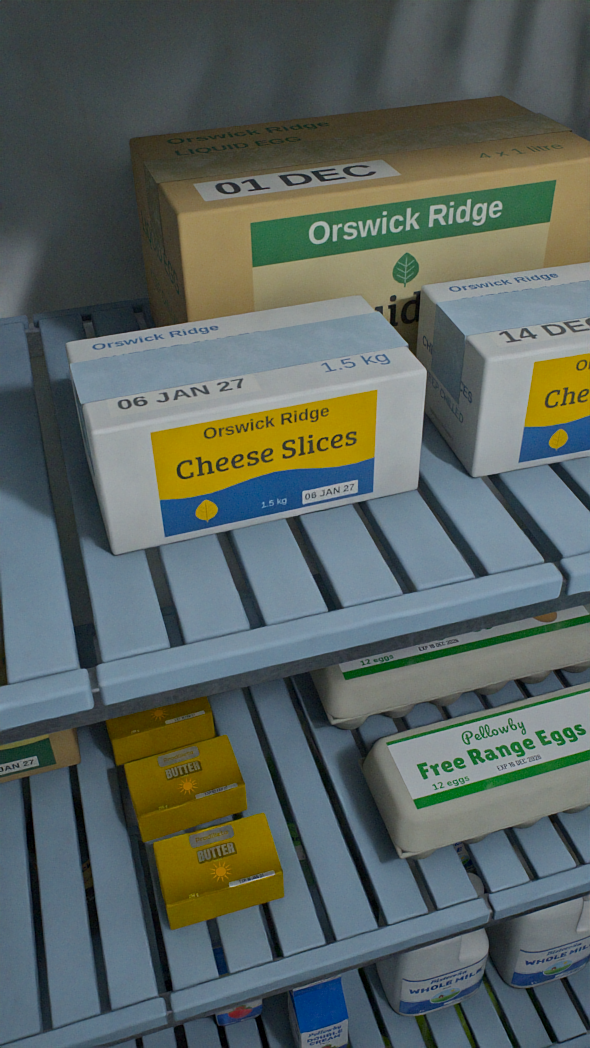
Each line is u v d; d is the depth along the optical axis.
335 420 0.551
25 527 0.584
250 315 0.609
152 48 0.753
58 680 0.487
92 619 1.102
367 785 0.879
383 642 0.535
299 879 0.806
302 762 0.900
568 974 1.124
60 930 0.774
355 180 0.630
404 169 0.646
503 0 0.812
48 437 0.939
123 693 0.493
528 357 0.566
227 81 0.785
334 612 0.522
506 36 0.832
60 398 0.704
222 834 0.797
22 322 0.806
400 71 0.823
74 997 0.731
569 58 0.861
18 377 0.729
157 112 0.784
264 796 0.871
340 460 0.571
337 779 0.885
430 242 0.657
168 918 0.761
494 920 0.799
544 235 0.684
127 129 0.785
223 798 0.836
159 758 0.859
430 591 0.534
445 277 0.678
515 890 0.796
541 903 0.799
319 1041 1.023
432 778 0.801
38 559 0.560
